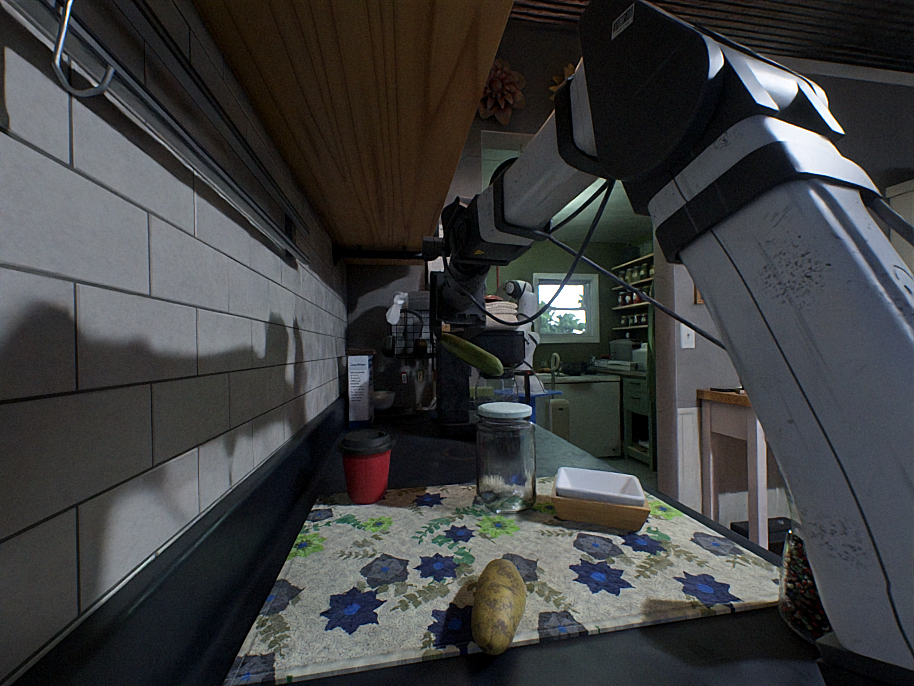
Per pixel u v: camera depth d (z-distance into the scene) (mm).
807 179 133
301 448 590
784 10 1446
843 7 1442
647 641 293
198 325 328
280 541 454
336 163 598
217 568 310
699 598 336
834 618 119
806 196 132
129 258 244
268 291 514
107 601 216
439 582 365
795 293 134
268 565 405
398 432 1032
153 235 268
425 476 677
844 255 123
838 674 116
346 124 494
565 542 435
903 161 1805
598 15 197
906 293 119
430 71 402
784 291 137
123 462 235
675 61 155
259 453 468
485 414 522
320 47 367
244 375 426
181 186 305
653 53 165
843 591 117
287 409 593
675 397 1598
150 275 266
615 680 260
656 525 472
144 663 219
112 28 232
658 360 1698
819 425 128
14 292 169
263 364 488
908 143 1811
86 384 208
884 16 1482
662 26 161
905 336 112
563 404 3144
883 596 109
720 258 158
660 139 163
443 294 549
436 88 428
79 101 207
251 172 461
